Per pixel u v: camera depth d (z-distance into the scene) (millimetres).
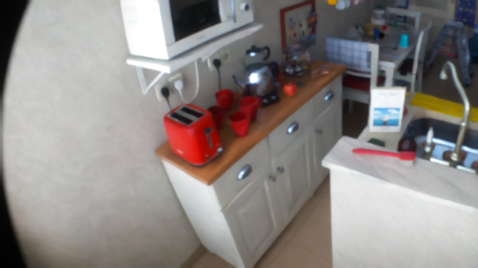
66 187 840
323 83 1788
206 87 1505
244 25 1211
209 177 1130
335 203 1138
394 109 1244
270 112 1524
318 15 2297
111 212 1086
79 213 911
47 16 595
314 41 2314
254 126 1422
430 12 4434
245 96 1600
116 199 1108
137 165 1201
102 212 1035
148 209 1305
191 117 1138
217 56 1493
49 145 741
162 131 1305
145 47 913
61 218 817
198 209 1392
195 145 1106
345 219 1164
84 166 921
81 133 884
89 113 905
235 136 1356
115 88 1000
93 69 873
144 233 1296
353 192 1058
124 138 1103
